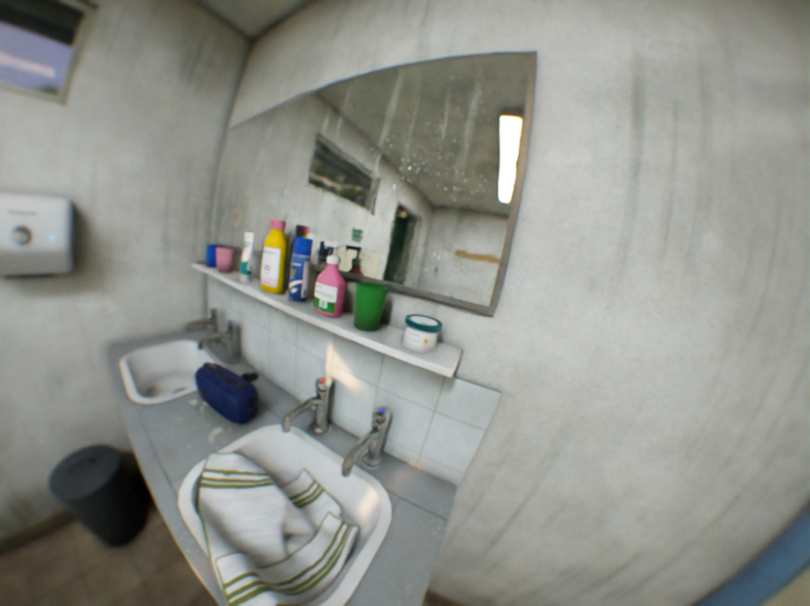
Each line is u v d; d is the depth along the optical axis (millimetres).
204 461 352
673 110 203
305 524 354
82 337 467
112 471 426
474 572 467
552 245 340
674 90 193
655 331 271
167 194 657
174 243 739
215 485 327
